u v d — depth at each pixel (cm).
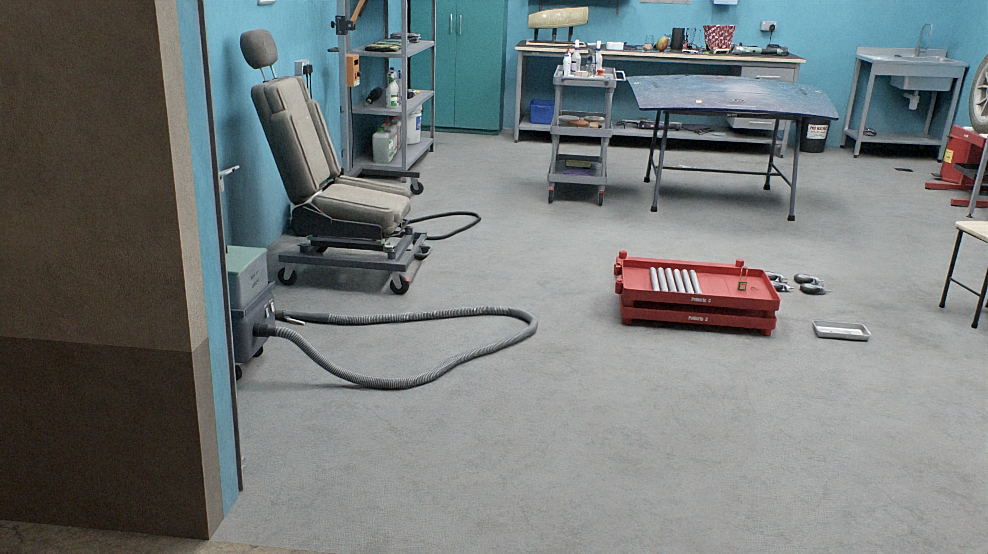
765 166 741.1
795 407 327.7
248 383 328.8
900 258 508.8
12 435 235.4
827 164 757.8
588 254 494.0
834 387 345.1
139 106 197.1
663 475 279.6
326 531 245.7
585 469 281.0
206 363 228.6
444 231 525.8
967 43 757.7
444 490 266.8
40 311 220.1
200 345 224.0
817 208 612.1
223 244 233.8
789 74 750.5
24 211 210.4
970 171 657.7
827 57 810.2
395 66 774.0
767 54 769.3
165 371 222.2
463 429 302.1
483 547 241.5
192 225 213.9
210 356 230.8
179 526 240.0
